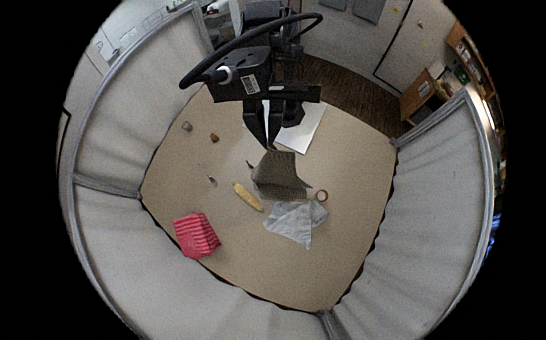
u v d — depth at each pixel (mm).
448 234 170
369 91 1807
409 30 665
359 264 552
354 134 770
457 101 200
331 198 665
